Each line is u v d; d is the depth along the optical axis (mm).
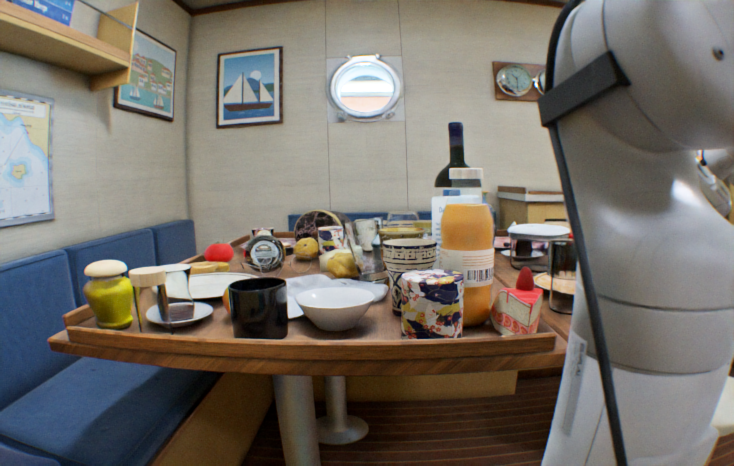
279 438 1409
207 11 1939
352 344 482
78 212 1212
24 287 852
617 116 153
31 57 862
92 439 642
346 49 1954
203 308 660
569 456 168
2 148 818
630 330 143
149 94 1619
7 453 452
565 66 168
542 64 1909
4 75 780
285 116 2023
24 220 931
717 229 132
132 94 1481
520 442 1295
